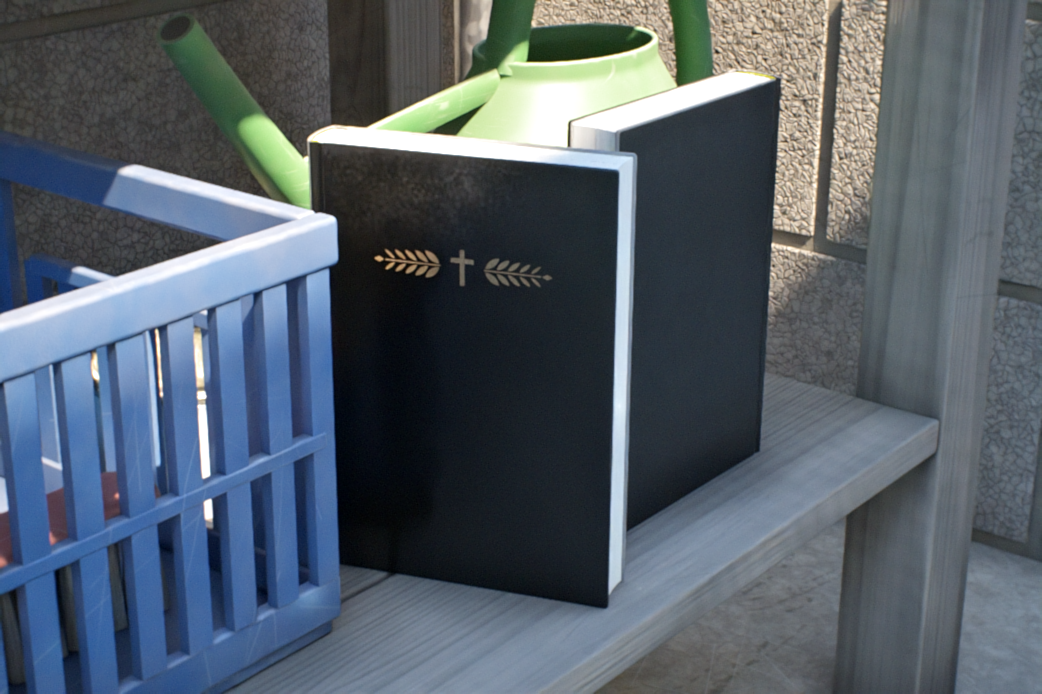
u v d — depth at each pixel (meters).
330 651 0.824
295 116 1.386
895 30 1.025
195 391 0.728
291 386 0.804
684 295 0.926
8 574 0.673
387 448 0.869
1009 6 1.014
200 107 1.308
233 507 0.761
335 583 0.827
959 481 1.117
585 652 0.824
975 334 1.083
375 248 0.834
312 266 0.762
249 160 0.896
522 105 1.028
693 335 0.942
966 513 1.138
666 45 1.454
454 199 0.813
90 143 1.238
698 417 0.966
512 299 0.821
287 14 1.355
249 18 1.326
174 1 1.271
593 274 0.804
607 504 0.841
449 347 0.839
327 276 0.774
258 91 1.350
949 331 1.057
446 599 0.869
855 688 1.172
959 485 1.118
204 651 0.769
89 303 0.672
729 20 1.410
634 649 0.851
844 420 1.072
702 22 1.172
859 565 1.143
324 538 0.812
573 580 0.861
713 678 1.218
